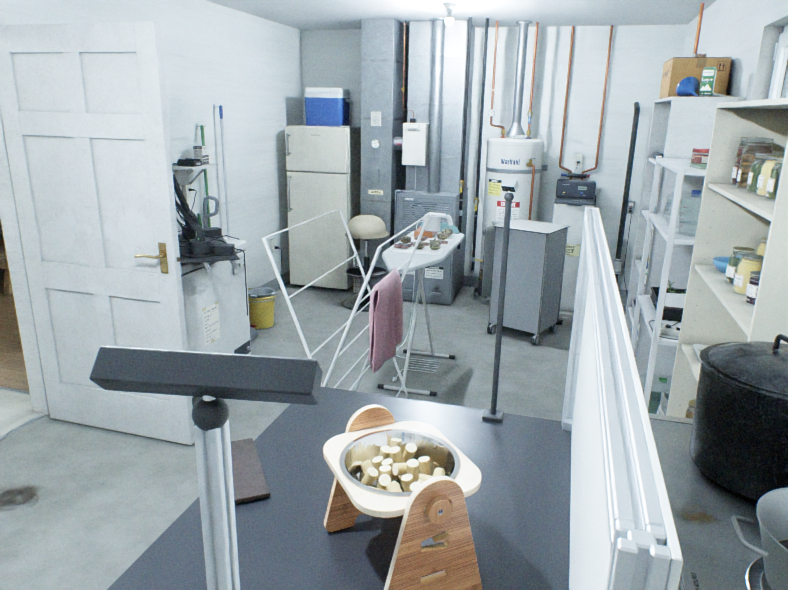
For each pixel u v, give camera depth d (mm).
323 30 5912
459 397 3788
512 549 1338
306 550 1322
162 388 455
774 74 2872
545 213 5814
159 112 2694
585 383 1381
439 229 4164
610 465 452
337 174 5576
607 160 5537
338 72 5984
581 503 1129
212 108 4651
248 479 1539
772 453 1248
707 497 1327
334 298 5723
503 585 1236
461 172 5298
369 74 5253
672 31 5123
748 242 2354
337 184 5599
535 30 5130
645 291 3456
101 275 3038
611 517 421
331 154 5536
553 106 5536
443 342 4687
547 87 5506
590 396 1177
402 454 1324
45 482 2849
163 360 455
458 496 1105
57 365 3297
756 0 3070
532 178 5186
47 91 2851
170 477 2908
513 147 5206
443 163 5479
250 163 5282
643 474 439
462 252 5952
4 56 2850
